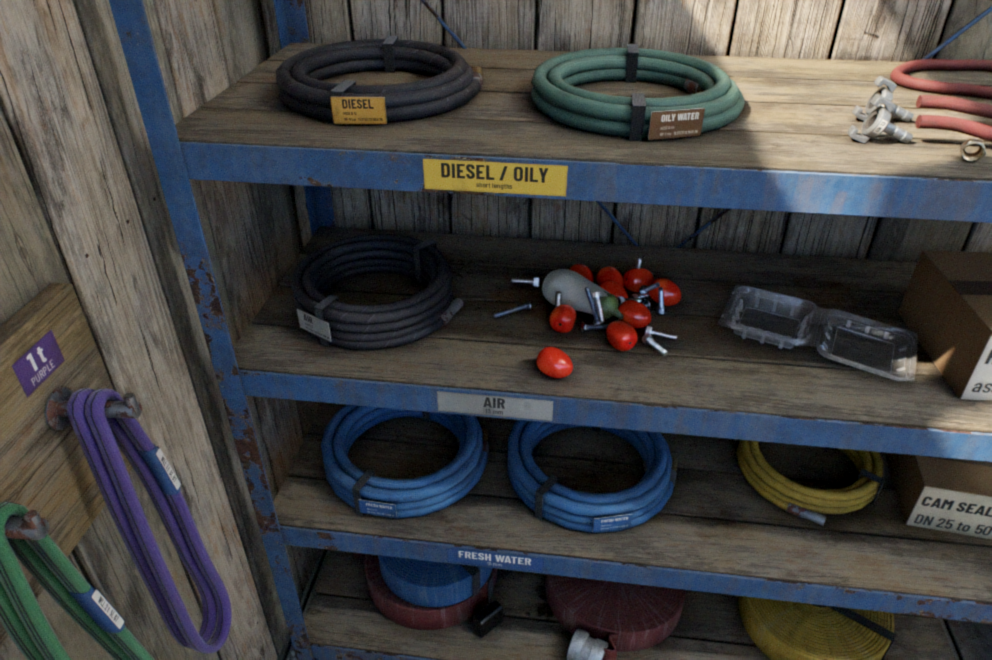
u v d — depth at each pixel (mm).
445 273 1391
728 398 1209
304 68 1182
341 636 1787
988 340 1134
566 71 1182
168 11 1166
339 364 1287
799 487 1519
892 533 1497
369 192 1702
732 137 1036
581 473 1636
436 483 1521
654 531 1503
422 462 1666
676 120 1008
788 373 1262
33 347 885
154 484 1056
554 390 1227
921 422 1160
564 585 1810
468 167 999
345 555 1984
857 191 946
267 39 1517
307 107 1095
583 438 1729
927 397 1209
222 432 1457
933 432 1152
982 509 1445
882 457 1674
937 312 1276
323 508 1556
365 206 1709
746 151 992
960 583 1399
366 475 1525
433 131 1060
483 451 1659
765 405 1194
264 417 1656
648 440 1630
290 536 1532
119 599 1152
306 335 1360
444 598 1743
